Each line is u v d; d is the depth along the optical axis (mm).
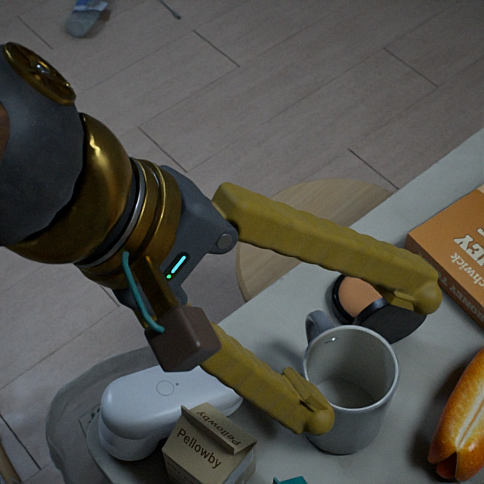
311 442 741
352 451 726
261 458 733
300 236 490
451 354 788
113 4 2213
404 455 732
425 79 2029
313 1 2205
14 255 1746
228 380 533
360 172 1860
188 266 448
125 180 400
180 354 379
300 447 738
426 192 901
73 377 1582
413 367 781
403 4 2196
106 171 391
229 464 654
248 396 551
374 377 735
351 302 806
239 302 1672
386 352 692
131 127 1950
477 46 2099
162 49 2104
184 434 657
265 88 2016
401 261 549
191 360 385
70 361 1601
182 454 658
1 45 365
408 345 795
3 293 1692
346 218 1222
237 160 1885
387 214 885
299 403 584
